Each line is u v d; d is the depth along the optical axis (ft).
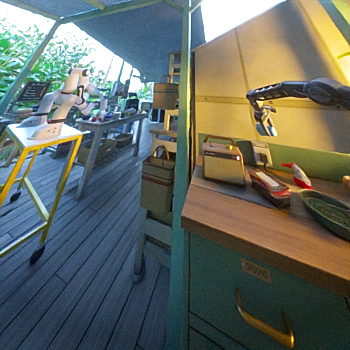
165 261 2.441
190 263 1.092
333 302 0.829
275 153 2.134
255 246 1.007
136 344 1.819
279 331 0.794
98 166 4.883
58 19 8.247
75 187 4.642
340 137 2.496
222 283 0.996
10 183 2.482
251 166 2.122
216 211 1.278
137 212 3.792
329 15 3.293
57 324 1.934
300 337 0.812
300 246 1.007
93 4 6.352
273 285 0.923
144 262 2.620
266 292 0.919
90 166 4.552
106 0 6.614
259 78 3.450
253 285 0.949
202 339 0.916
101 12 6.970
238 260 1.020
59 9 7.335
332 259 0.933
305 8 3.931
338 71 2.962
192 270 1.071
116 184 4.866
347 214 1.281
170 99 3.458
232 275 0.998
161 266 2.628
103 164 5.095
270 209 1.326
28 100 6.452
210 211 1.275
